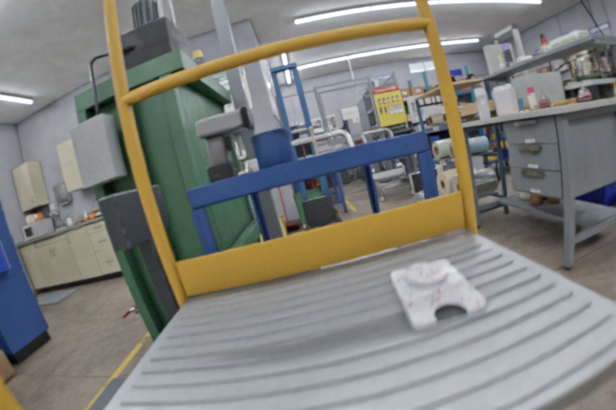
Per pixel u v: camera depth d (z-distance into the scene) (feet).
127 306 7.641
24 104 10.020
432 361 0.704
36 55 7.290
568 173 3.624
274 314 1.207
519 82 8.397
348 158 1.728
